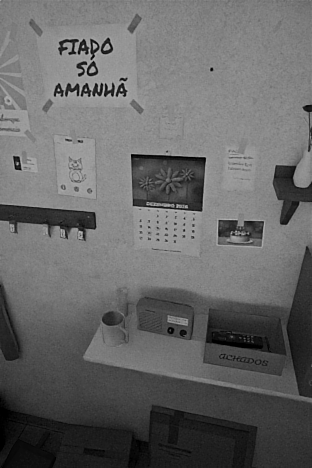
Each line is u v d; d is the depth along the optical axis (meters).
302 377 0.926
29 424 1.903
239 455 1.538
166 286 1.238
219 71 0.872
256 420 1.466
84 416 1.765
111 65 0.927
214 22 0.826
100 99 0.977
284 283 1.118
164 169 1.023
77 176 1.112
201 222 1.076
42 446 1.791
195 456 1.592
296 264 1.075
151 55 0.892
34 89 1.010
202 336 1.154
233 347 0.989
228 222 1.062
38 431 1.866
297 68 0.830
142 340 1.139
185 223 1.091
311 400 0.935
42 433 1.855
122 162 1.053
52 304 1.424
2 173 1.176
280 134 0.908
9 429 1.879
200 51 0.862
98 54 0.921
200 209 1.056
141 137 1.002
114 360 1.061
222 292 1.193
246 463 1.551
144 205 1.095
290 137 0.906
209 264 1.151
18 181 1.176
